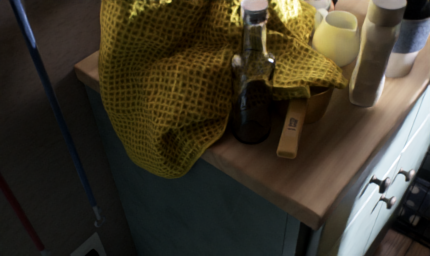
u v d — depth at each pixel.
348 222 0.711
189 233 0.819
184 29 0.606
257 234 0.646
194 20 0.606
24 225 0.722
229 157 0.571
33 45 0.586
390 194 0.994
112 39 0.594
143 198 0.872
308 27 0.700
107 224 1.013
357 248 0.963
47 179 0.804
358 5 0.805
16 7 0.545
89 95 0.755
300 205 0.519
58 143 0.786
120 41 0.592
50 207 0.843
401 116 0.620
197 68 0.577
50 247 0.894
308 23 0.700
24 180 0.763
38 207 0.818
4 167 0.719
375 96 0.604
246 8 0.459
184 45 0.631
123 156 0.814
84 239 0.971
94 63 0.711
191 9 0.588
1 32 0.613
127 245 1.121
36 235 0.752
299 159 0.565
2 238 0.783
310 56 0.600
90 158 0.869
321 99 0.573
